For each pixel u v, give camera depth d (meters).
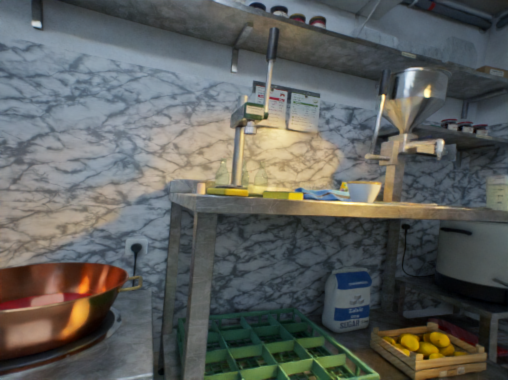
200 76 1.206
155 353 1.201
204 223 0.562
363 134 1.502
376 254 1.575
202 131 1.220
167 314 1.136
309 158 1.401
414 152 1.162
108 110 1.096
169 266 1.129
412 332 1.184
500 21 1.675
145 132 1.145
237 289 1.312
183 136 1.195
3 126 0.994
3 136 0.996
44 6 1.021
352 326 1.251
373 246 1.564
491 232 1.260
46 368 0.603
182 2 0.981
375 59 1.285
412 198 1.641
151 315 0.865
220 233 1.271
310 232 1.426
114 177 1.116
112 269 0.904
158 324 1.203
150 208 1.167
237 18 1.045
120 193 1.126
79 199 1.080
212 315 1.159
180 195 0.769
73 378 0.574
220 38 1.181
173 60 1.167
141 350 0.676
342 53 1.247
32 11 0.993
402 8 1.539
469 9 1.638
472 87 1.541
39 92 1.023
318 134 1.411
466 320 1.629
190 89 1.194
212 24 1.090
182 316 1.235
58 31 1.036
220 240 1.273
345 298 1.228
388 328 1.308
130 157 1.131
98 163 1.095
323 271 1.464
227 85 1.245
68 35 1.045
